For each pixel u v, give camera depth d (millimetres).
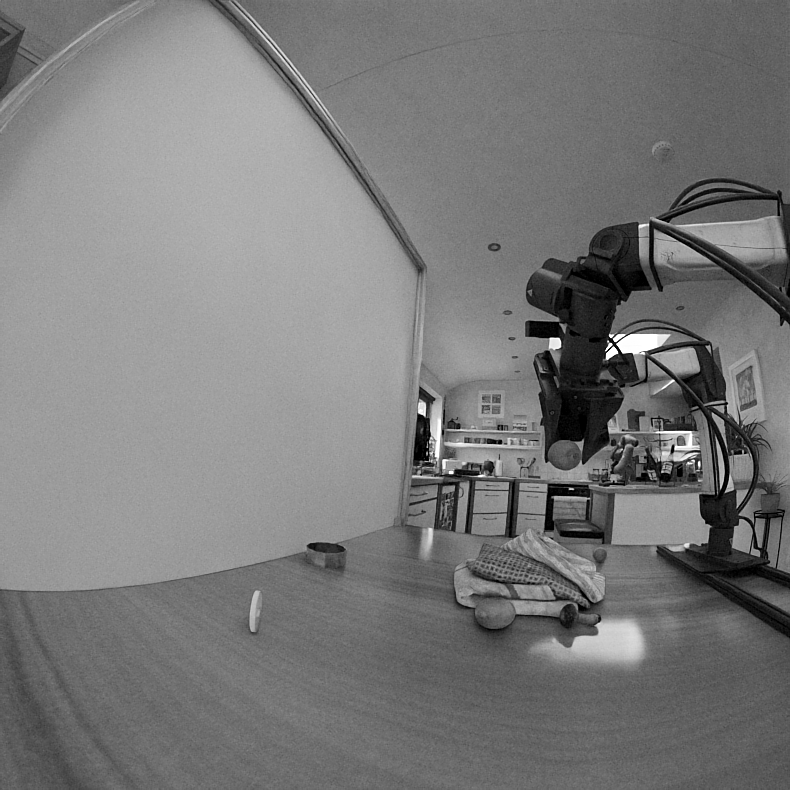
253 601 291
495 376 4696
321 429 702
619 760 92
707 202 189
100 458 291
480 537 933
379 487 958
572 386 367
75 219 239
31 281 204
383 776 119
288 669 234
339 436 767
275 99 504
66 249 237
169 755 90
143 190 314
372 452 919
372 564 605
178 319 392
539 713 177
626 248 285
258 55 430
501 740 150
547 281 375
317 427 689
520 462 4353
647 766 71
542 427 4411
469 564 520
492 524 3640
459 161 1311
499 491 3749
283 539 578
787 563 771
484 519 3609
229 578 421
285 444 597
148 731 103
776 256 143
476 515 3577
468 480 3499
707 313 2012
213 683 186
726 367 1853
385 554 688
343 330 783
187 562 387
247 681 202
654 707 135
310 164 634
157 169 325
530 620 366
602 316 320
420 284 1268
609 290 313
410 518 1836
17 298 191
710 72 385
